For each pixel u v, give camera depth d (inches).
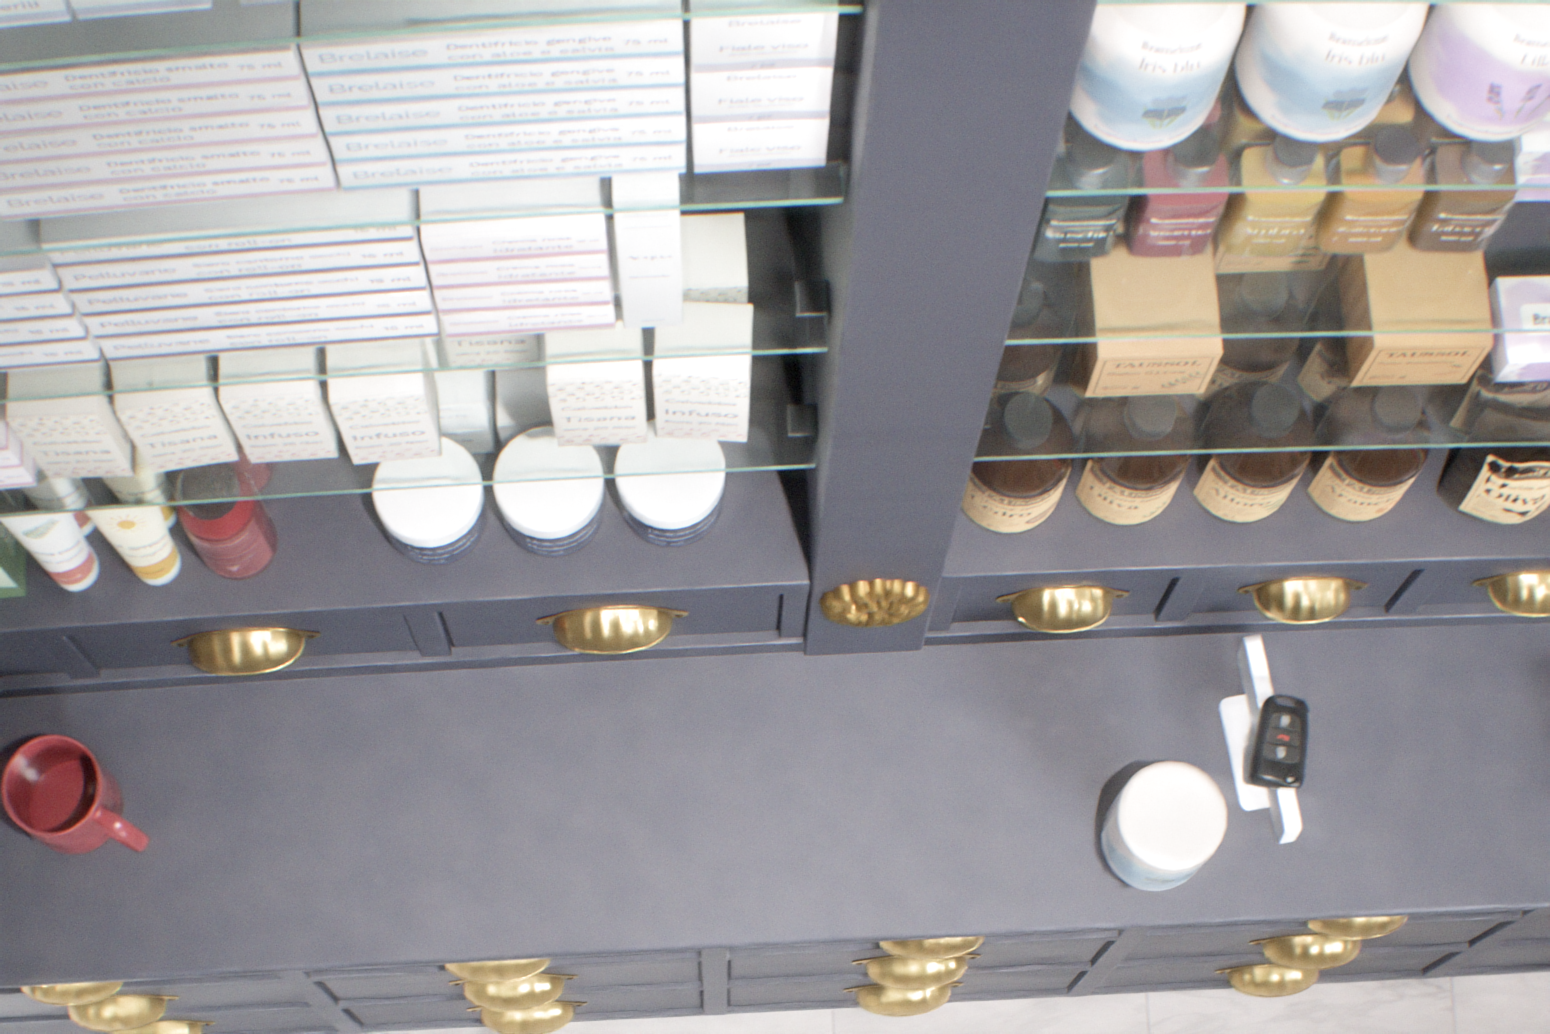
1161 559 93.62
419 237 68.57
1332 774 102.13
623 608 96.66
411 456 83.24
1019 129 58.35
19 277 67.35
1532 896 101.74
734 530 93.61
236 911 101.38
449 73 58.13
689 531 91.92
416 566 93.43
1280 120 63.55
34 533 88.06
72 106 58.20
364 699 102.18
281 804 101.77
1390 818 101.99
